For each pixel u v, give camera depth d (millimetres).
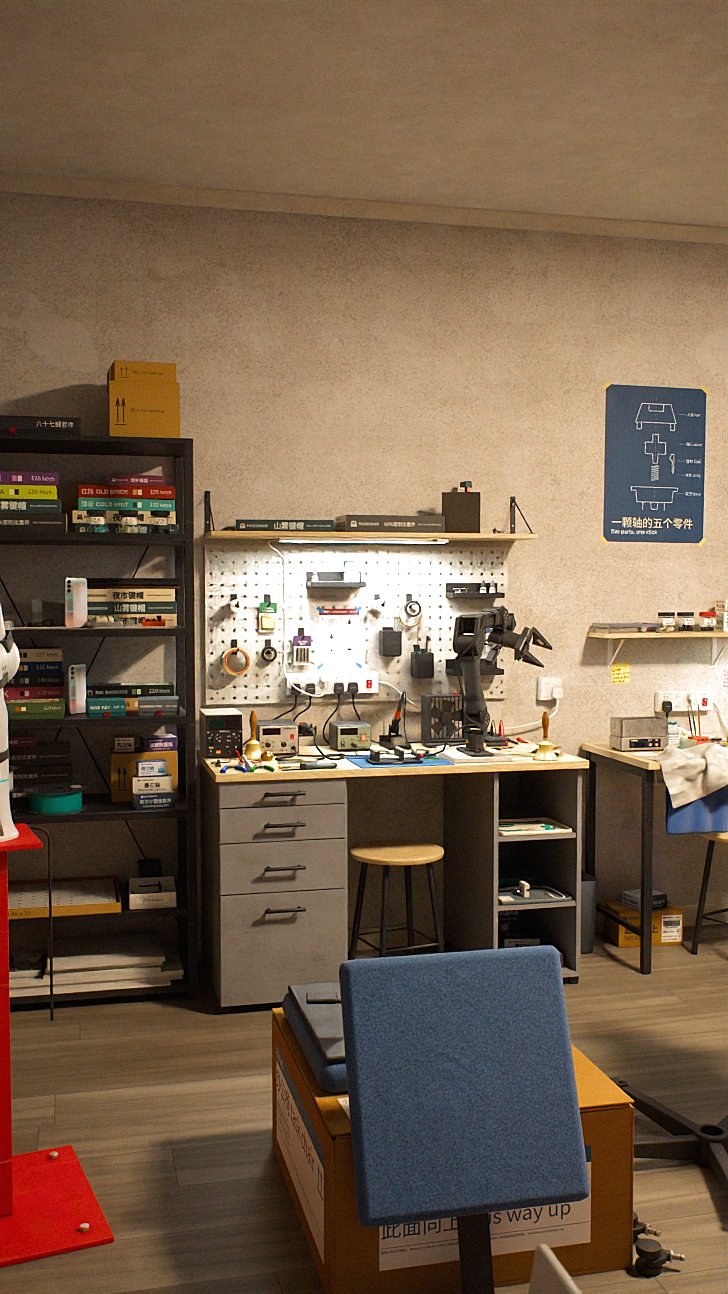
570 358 4511
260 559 4256
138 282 4132
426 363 4383
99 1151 2835
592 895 4352
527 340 4468
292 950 3771
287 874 3755
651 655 4648
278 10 2865
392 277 4338
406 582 4384
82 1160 2791
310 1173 2390
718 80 3262
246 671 4264
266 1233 2472
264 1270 2338
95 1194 2633
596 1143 2313
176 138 3675
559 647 4558
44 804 3778
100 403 4122
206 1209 2569
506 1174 2180
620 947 4446
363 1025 2208
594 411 4544
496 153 3805
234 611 4154
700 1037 3553
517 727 4487
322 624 4318
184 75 3226
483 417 4443
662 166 3923
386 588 4368
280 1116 2741
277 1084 2777
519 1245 2285
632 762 4165
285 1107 2672
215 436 4219
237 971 3734
